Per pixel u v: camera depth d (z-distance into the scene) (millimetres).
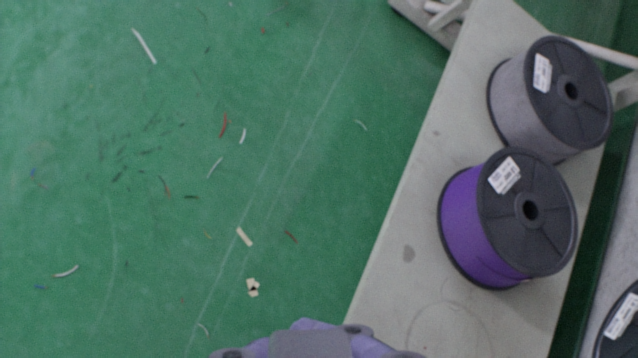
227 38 1517
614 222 1708
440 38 1731
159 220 1394
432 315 1344
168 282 1382
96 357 1303
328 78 1607
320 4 1632
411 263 1342
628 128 1807
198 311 1398
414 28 1736
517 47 1552
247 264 1456
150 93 1426
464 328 1369
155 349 1351
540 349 1439
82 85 1369
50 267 1293
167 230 1397
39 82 1333
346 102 1617
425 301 1342
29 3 1346
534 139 1447
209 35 1501
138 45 1430
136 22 1436
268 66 1548
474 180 1331
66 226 1316
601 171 1814
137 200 1381
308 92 1580
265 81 1539
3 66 1308
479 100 1478
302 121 1562
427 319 1338
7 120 1297
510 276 1352
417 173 1381
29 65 1329
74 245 1317
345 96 1619
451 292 1370
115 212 1359
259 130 1515
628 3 2075
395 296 1317
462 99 1459
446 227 1370
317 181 1553
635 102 1832
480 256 1336
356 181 1594
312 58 1598
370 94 1648
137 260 1363
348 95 1622
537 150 1468
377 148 1632
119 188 1370
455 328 1361
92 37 1391
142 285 1360
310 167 1552
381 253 1319
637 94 1658
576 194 1552
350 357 154
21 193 1290
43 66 1341
